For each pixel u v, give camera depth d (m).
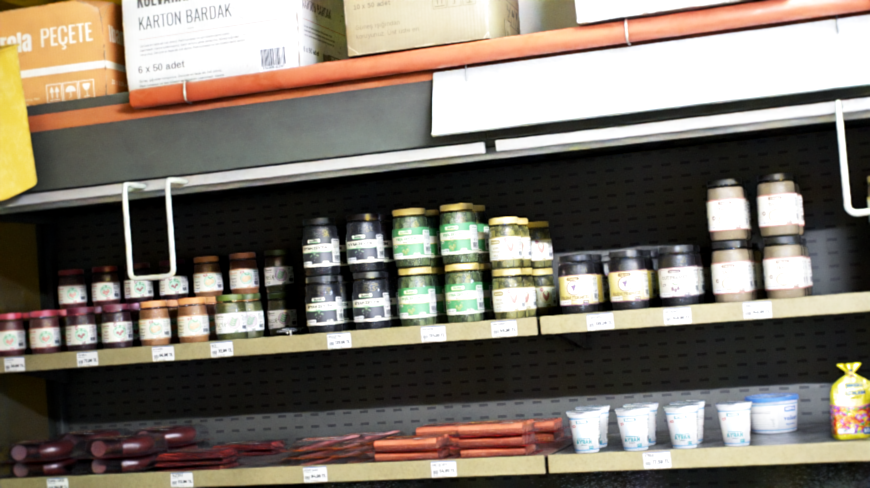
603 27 2.680
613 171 3.419
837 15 2.593
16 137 3.002
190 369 3.761
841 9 2.552
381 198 3.603
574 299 3.049
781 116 2.635
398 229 3.178
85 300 3.799
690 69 2.647
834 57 2.564
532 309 3.183
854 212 2.506
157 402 3.790
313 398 3.650
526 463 3.021
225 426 3.726
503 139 2.801
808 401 3.268
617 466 2.960
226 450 3.315
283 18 3.017
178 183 3.022
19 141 3.013
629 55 2.696
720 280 2.956
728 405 2.913
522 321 3.060
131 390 3.815
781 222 2.916
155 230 3.802
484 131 2.799
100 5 3.221
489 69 2.784
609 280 3.048
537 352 3.469
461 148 2.827
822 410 3.258
